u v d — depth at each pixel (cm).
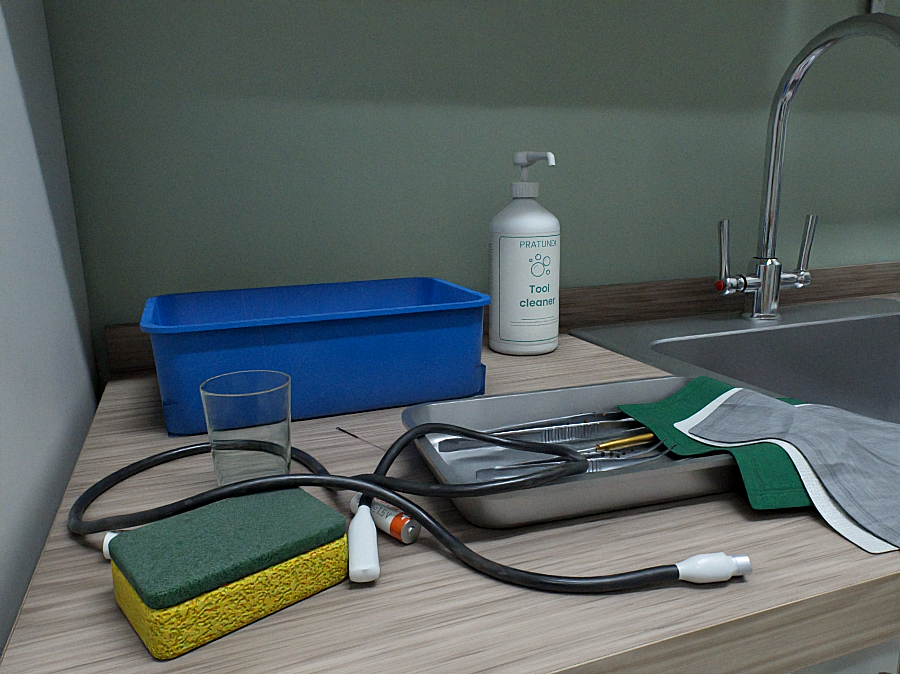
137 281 73.8
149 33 69.6
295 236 78.7
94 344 73.6
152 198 72.7
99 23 67.9
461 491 35.8
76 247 68.3
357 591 32.9
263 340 53.8
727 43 94.1
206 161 73.8
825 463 40.5
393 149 80.7
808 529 38.0
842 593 32.7
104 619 31.3
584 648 28.7
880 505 39.0
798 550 35.9
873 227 111.0
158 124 71.5
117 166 70.9
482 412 52.1
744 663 31.2
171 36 70.3
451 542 35.3
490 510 37.4
